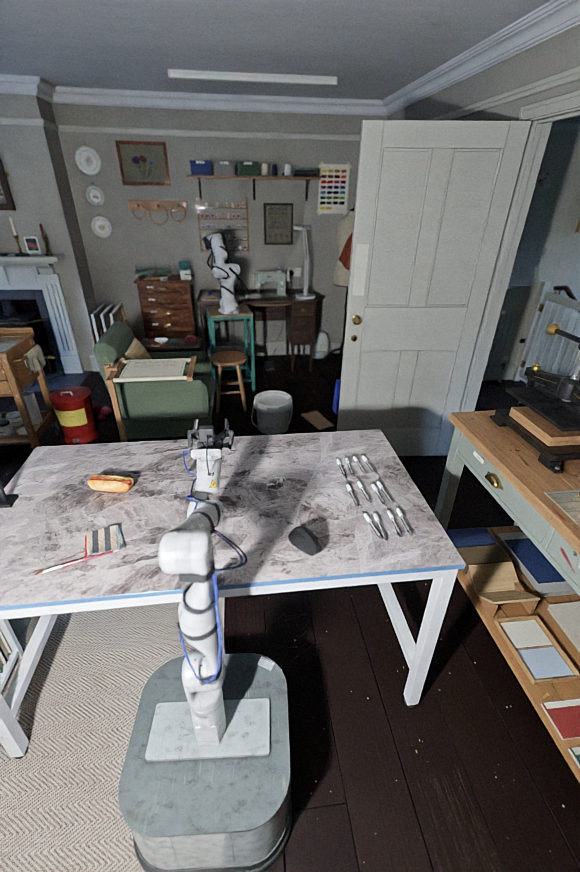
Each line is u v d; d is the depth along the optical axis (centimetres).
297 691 165.9
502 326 404.9
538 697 146.0
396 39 232.7
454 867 124.5
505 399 401.3
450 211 232.3
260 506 142.4
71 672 171.3
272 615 195.0
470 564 188.3
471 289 253.1
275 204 423.5
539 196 359.8
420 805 136.4
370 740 151.7
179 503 143.4
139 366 249.1
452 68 272.7
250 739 123.4
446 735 153.5
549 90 202.0
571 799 138.6
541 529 134.2
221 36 230.8
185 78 300.0
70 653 178.2
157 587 113.1
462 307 258.0
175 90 359.0
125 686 166.6
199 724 116.9
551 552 130.5
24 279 398.4
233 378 439.8
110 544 125.4
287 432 342.5
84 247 425.1
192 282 424.1
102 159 391.3
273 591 119.0
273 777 116.6
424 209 230.3
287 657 177.7
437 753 148.7
